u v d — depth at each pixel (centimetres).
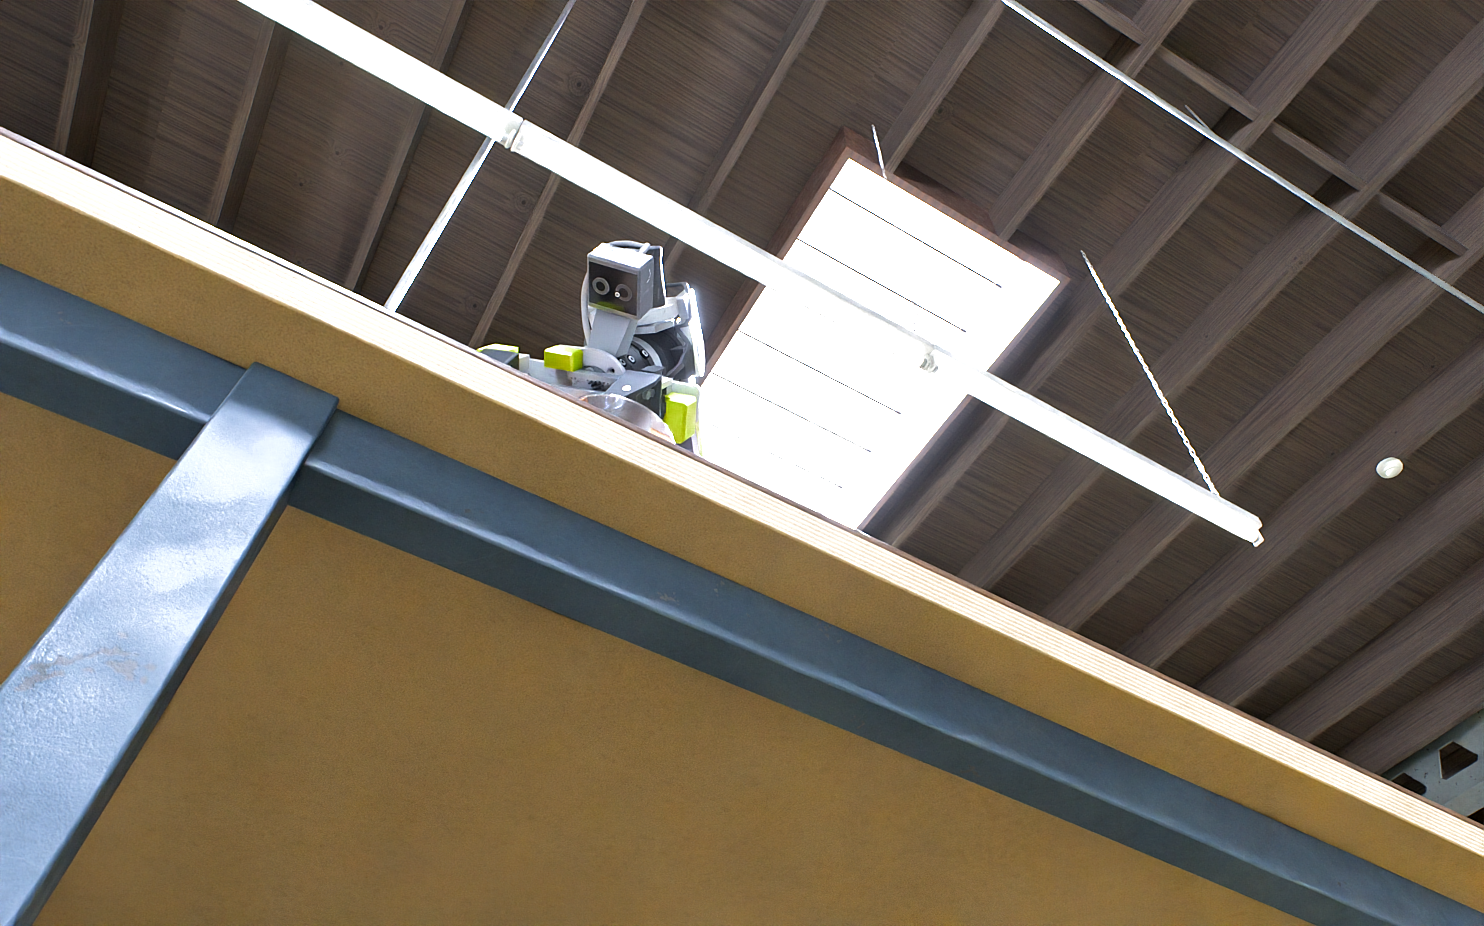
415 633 65.5
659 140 483.1
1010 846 77.2
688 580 60.3
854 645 64.0
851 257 542.2
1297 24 451.9
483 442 57.0
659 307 82.3
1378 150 469.6
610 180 267.5
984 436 542.3
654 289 82.0
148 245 50.7
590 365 77.1
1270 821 74.1
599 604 57.0
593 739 71.0
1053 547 620.1
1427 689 682.2
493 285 526.8
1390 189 492.9
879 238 535.9
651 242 512.1
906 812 75.1
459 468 57.2
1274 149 482.4
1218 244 509.0
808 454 614.5
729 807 75.1
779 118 476.5
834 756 71.7
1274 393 551.0
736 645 58.7
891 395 590.2
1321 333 536.2
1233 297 513.1
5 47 466.4
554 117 477.9
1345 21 426.1
